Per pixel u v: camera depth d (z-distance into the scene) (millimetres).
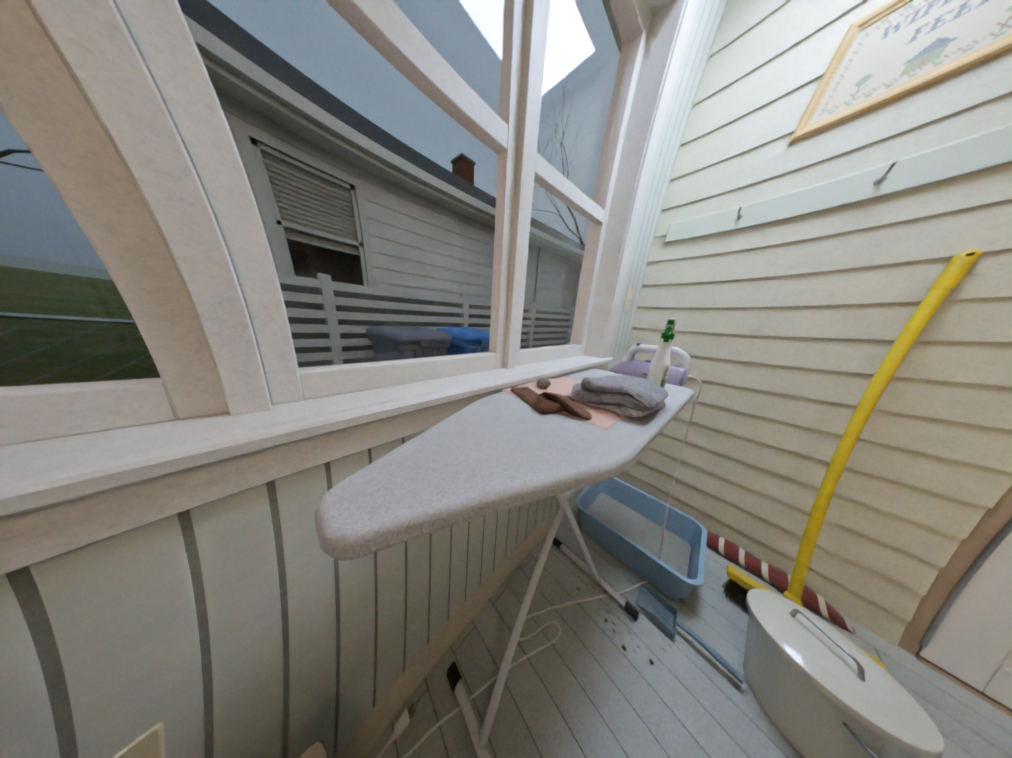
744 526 1233
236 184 374
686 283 1229
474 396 638
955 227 868
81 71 307
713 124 1128
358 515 249
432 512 258
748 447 1171
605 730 739
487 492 288
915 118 891
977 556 940
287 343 437
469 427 442
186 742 436
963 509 930
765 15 1048
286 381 448
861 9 946
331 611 524
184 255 348
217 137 362
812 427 1046
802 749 782
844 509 1048
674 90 1014
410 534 250
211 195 364
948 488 930
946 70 866
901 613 1037
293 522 432
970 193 856
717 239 1140
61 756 368
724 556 1237
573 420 504
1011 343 852
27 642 324
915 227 896
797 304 1022
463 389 593
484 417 488
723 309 1154
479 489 291
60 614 328
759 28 1060
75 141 319
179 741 430
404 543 607
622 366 1025
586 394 588
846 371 981
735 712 815
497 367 823
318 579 488
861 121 937
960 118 864
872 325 944
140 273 346
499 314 771
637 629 925
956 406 898
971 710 969
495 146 649
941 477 933
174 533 353
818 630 793
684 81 1050
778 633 771
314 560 473
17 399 331
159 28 338
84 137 321
